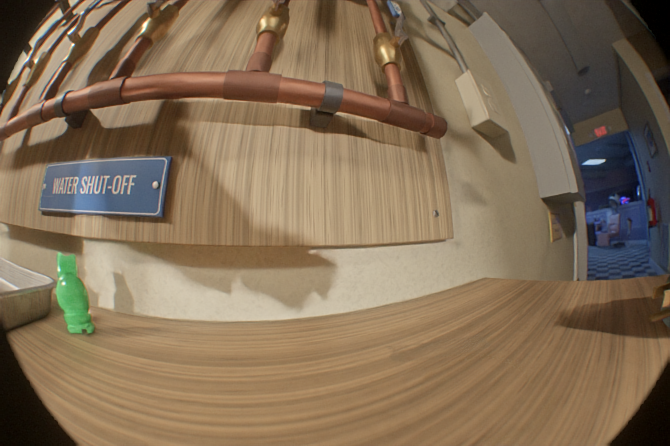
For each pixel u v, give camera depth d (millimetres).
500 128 298
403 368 74
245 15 166
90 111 87
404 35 158
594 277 1402
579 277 1054
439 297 182
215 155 141
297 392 59
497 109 295
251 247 158
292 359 85
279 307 158
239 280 150
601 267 1591
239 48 158
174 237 121
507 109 436
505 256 296
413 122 171
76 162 79
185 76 99
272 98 130
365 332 120
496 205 303
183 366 60
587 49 605
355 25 229
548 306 95
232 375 64
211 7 148
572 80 1129
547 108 362
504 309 118
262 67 124
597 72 765
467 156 288
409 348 93
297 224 158
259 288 155
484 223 279
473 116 302
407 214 198
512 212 328
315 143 174
